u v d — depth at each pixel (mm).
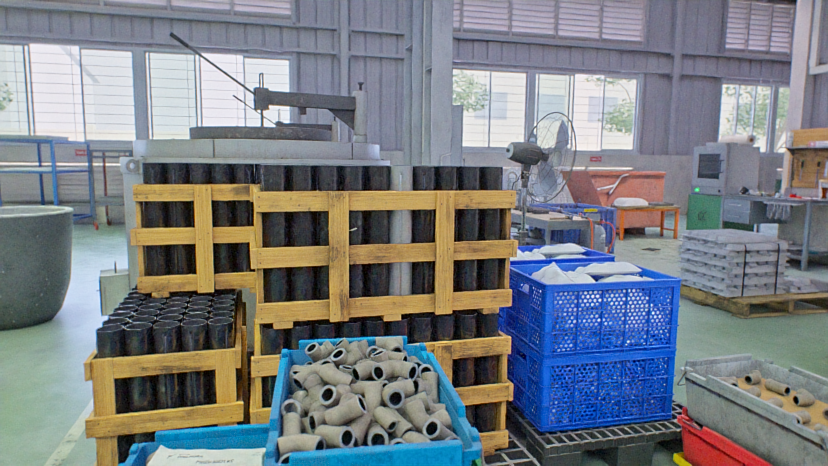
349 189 1878
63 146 10208
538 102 12594
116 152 10097
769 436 1741
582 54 12847
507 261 2066
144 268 2243
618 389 2448
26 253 3937
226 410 1887
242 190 2270
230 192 2259
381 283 1945
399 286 1967
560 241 7509
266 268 1843
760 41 13926
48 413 2726
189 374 1882
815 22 7012
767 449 1754
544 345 2214
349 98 3983
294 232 1850
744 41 13835
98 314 4453
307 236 1855
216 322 1956
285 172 1825
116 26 10342
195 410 1858
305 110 3839
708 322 4411
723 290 4745
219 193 2248
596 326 2259
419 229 1970
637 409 2405
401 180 1922
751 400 1774
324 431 1045
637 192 9566
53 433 2529
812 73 7065
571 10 12549
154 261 2234
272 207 1788
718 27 13690
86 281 5632
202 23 10709
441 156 5343
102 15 10263
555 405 2250
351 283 1916
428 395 1251
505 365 2082
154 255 2232
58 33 10121
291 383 1324
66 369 3293
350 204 1858
